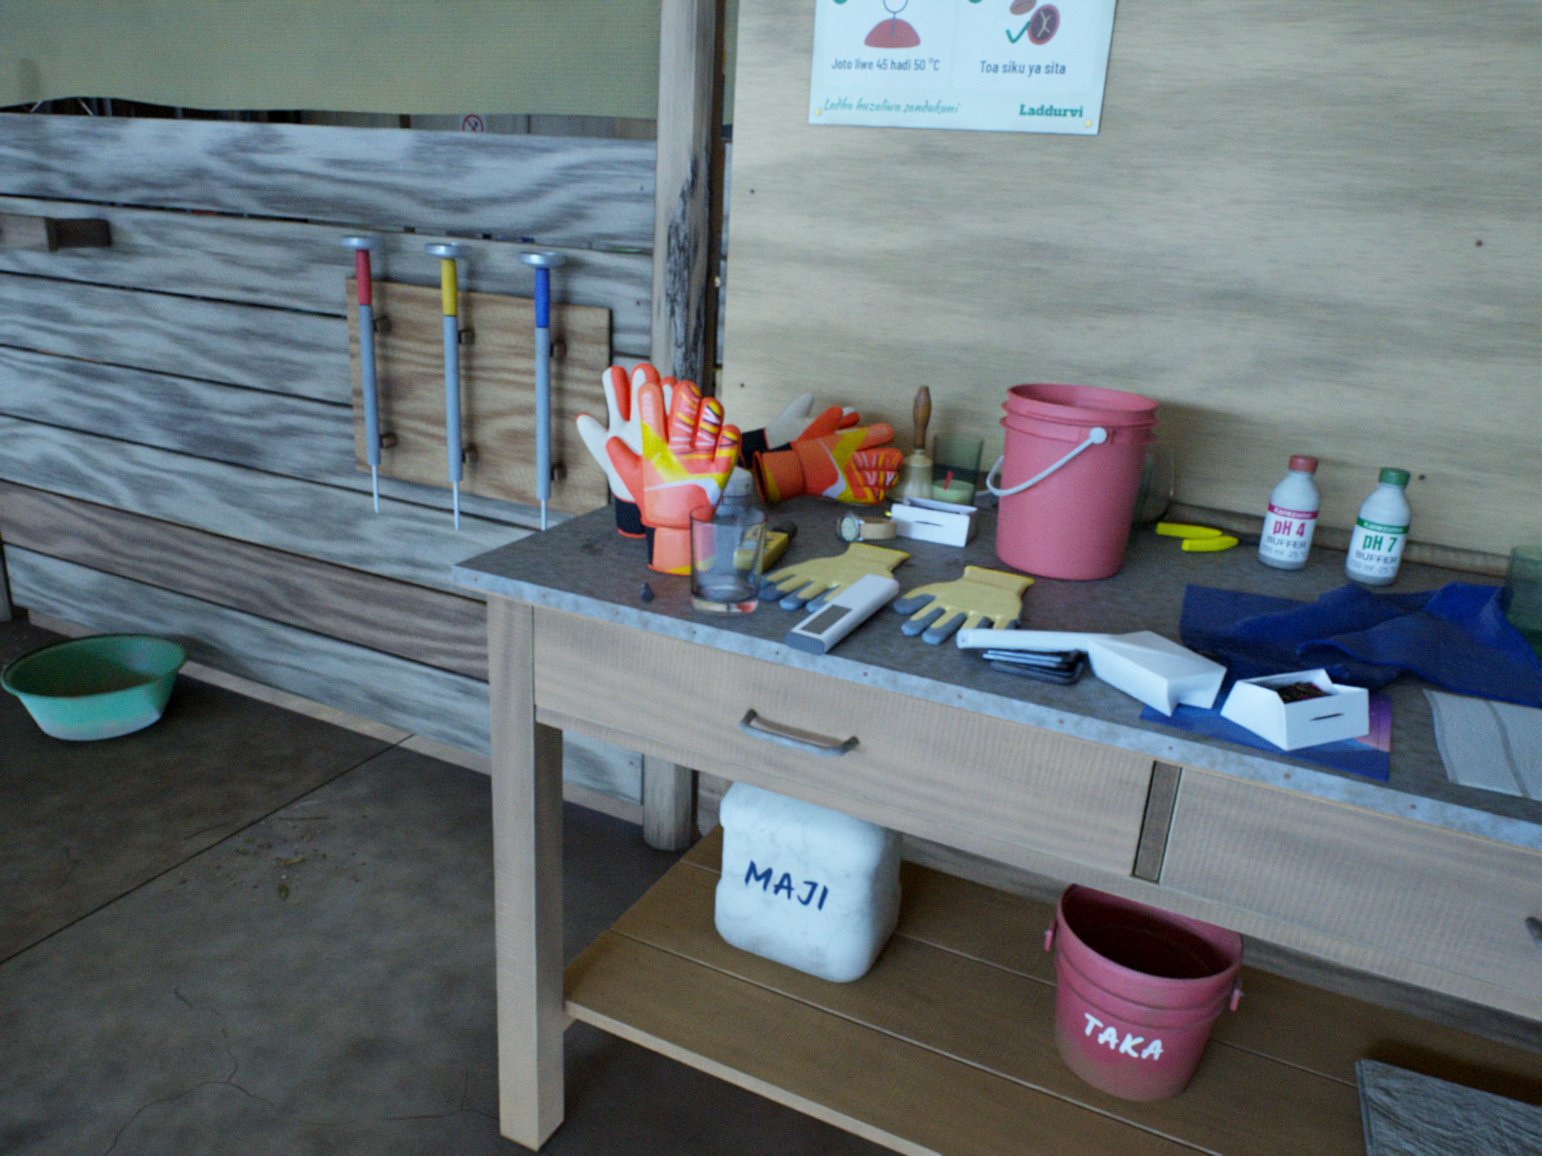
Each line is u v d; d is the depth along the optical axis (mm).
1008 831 1030
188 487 2520
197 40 2165
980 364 1645
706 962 1539
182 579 2619
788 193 1701
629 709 1186
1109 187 1503
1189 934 1428
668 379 1291
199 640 2654
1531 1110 1328
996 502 1586
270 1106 1503
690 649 1130
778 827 1471
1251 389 1495
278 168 2148
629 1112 1531
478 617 2241
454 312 1976
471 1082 1565
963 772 1034
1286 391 1477
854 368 1732
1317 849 911
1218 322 1491
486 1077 1575
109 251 2422
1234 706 952
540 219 1924
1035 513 1277
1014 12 1492
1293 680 978
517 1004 1396
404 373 2131
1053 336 1589
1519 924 859
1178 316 1510
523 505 2113
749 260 1759
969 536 1412
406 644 2352
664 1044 1392
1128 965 1482
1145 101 1456
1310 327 1445
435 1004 1707
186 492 2527
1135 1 1430
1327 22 1347
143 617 2725
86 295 2493
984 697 985
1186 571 1352
